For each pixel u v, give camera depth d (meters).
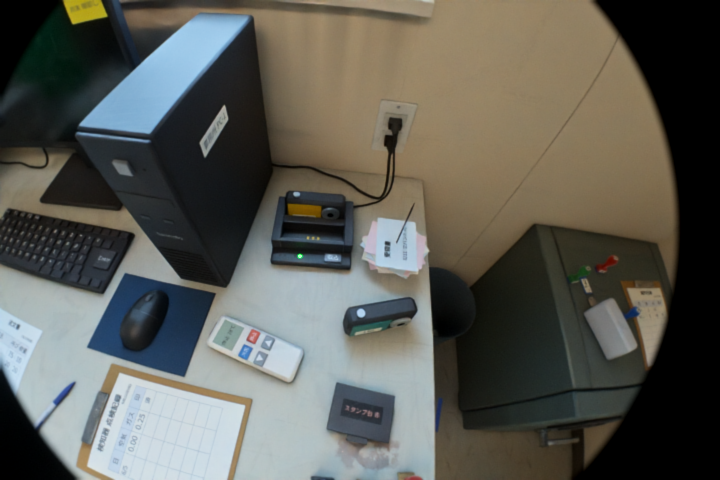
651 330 0.609
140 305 0.478
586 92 0.484
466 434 1.017
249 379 0.457
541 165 0.633
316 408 0.439
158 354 0.466
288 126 0.642
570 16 0.387
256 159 0.567
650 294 0.665
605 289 0.677
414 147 0.646
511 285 0.854
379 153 0.672
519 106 0.531
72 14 0.340
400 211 0.655
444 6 0.419
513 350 0.791
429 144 0.634
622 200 0.671
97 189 0.636
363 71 0.524
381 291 0.549
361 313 0.454
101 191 0.633
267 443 0.409
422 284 0.561
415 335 0.507
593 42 0.408
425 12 0.412
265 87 0.573
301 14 0.456
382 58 0.500
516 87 0.503
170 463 0.381
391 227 0.569
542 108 0.525
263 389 0.450
